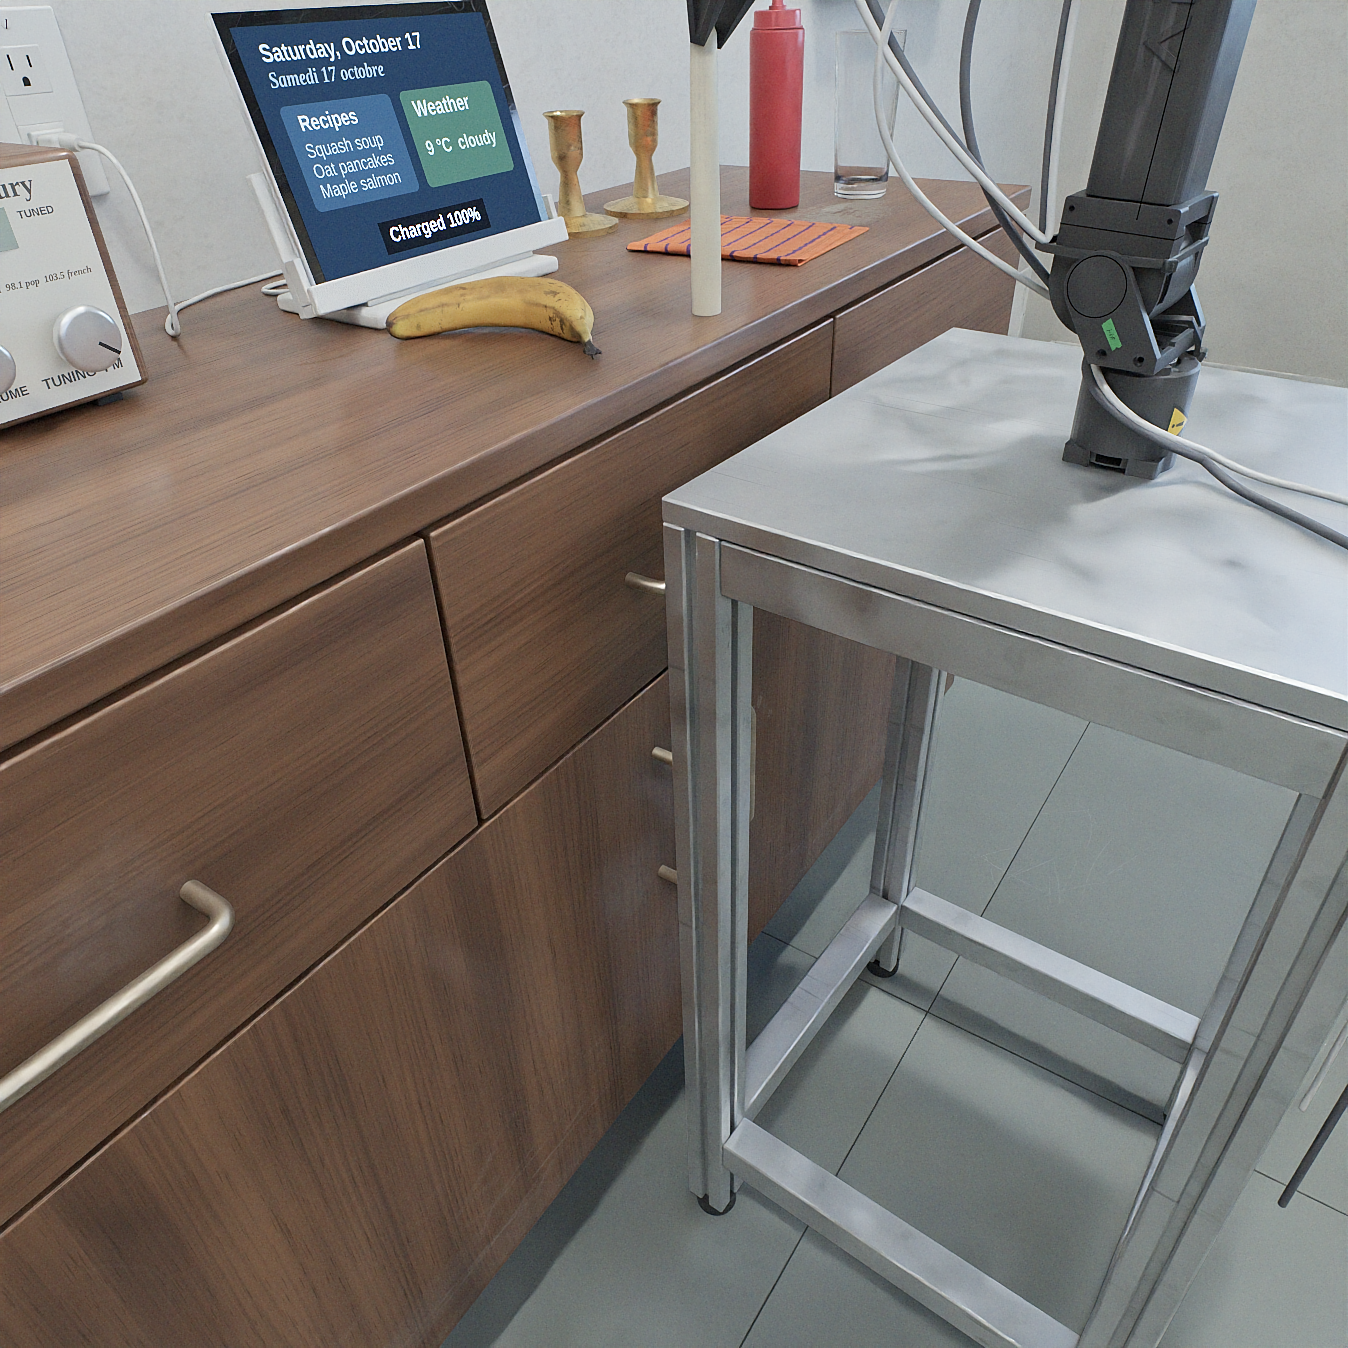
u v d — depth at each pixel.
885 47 0.508
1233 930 1.287
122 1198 0.475
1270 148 2.489
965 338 0.812
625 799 0.764
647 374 0.624
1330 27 2.319
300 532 0.454
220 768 0.447
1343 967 0.462
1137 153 0.509
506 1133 0.768
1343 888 0.451
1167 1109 1.055
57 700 0.376
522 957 0.709
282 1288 0.597
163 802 0.428
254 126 0.653
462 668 0.562
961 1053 1.154
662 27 1.186
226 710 0.440
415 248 0.756
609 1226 1.006
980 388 0.714
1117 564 0.500
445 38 0.764
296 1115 0.560
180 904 0.451
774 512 0.560
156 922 0.443
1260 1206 1.002
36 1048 0.413
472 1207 0.759
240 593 0.428
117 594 0.412
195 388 0.625
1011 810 1.483
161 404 0.603
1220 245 2.646
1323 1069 0.678
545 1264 0.978
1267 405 0.670
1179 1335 0.910
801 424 0.668
